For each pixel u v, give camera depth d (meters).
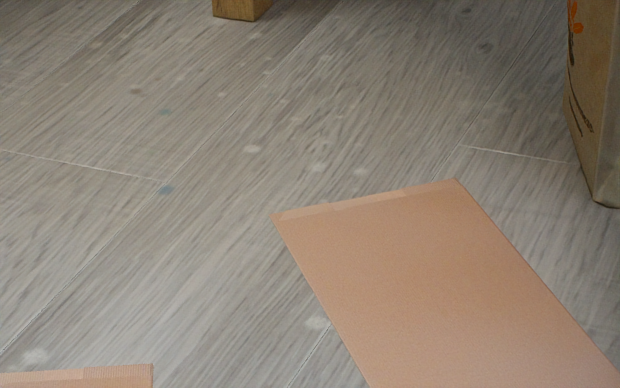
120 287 0.972
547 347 0.882
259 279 0.968
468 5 1.310
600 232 0.987
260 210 1.041
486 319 0.910
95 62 1.264
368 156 1.095
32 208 1.065
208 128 1.150
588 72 0.989
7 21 1.351
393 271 0.962
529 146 1.091
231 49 1.267
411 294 0.938
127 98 1.203
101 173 1.102
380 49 1.247
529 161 1.073
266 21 1.311
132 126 1.161
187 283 0.970
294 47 1.262
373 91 1.183
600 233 0.986
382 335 0.904
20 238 1.032
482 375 0.863
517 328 0.900
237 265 0.984
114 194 1.074
